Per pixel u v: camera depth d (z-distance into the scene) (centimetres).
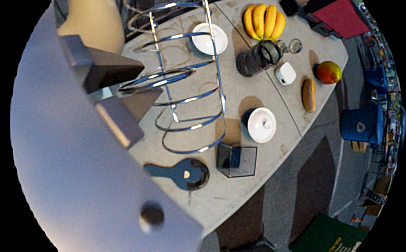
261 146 47.3
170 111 39.0
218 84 14.3
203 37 35.9
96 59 5.4
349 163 203.7
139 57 36.4
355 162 216.7
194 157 40.7
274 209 141.7
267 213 138.8
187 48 40.4
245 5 47.0
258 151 47.0
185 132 40.1
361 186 251.5
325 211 180.7
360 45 274.8
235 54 44.9
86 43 9.6
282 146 50.2
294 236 156.9
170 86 39.0
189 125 40.4
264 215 137.6
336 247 97.2
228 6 44.8
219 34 37.4
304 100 52.4
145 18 104.3
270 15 39.8
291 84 52.2
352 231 96.4
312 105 50.7
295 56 53.7
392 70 201.1
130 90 6.5
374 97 266.7
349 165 204.2
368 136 135.7
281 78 48.1
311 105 50.7
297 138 52.8
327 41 64.8
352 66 220.0
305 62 55.8
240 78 45.3
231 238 126.0
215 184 42.5
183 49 40.0
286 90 51.2
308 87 51.0
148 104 7.3
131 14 100.4
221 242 122.7
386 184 286.0
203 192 41.4
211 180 42.1
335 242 105.7
